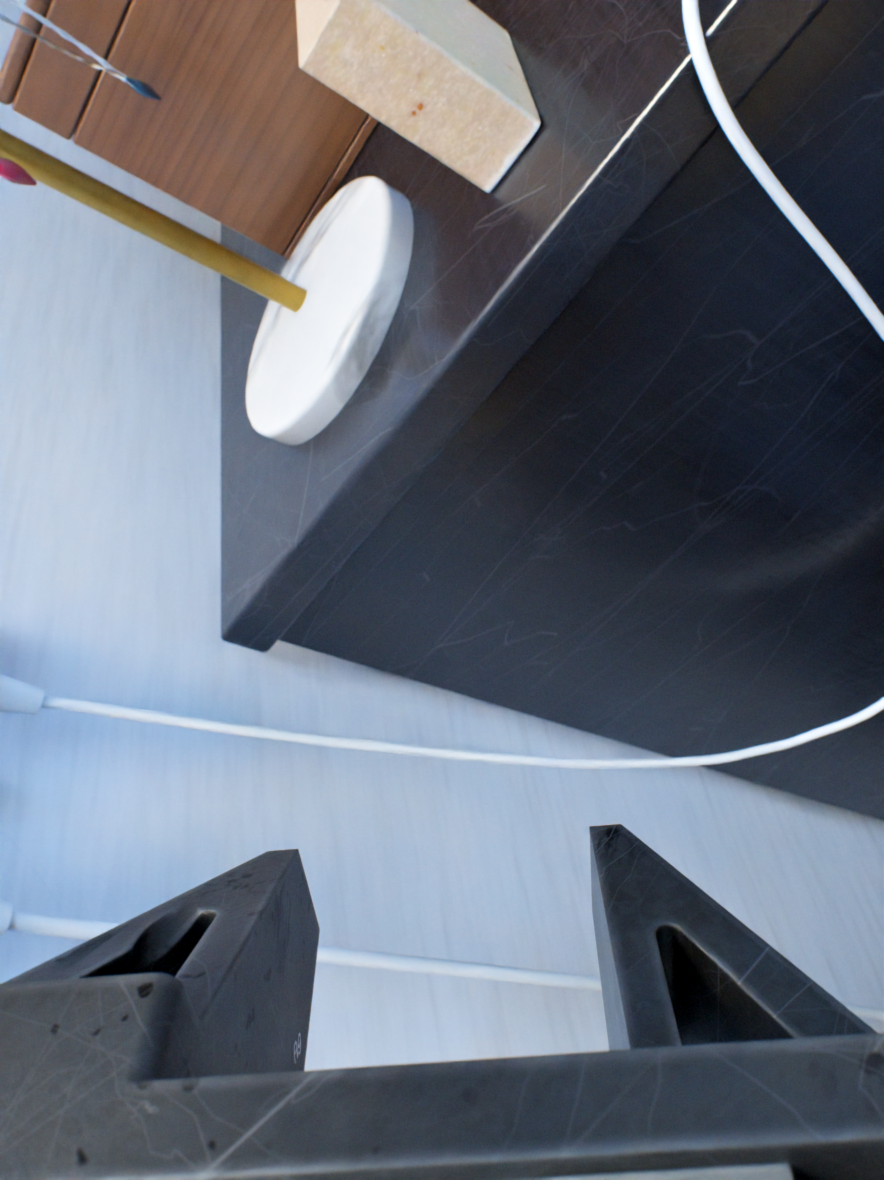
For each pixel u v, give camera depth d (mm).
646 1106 64
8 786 309
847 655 479
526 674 447
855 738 547
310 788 384
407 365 318
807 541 406
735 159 271
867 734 546
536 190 283
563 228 270
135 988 75
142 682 366
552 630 425
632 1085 65
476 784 446
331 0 262
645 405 335
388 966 319
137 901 311
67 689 344
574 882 445
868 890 609
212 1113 66
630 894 110
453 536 369
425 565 379
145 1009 74
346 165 425
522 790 463
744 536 397
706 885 506
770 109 262
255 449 416
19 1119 67
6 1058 71
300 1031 115
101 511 408
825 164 276
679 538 391
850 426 358
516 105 286
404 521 359
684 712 496
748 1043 67
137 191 594
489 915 400
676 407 337
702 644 451
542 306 288
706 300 305
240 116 402
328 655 439
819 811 634
